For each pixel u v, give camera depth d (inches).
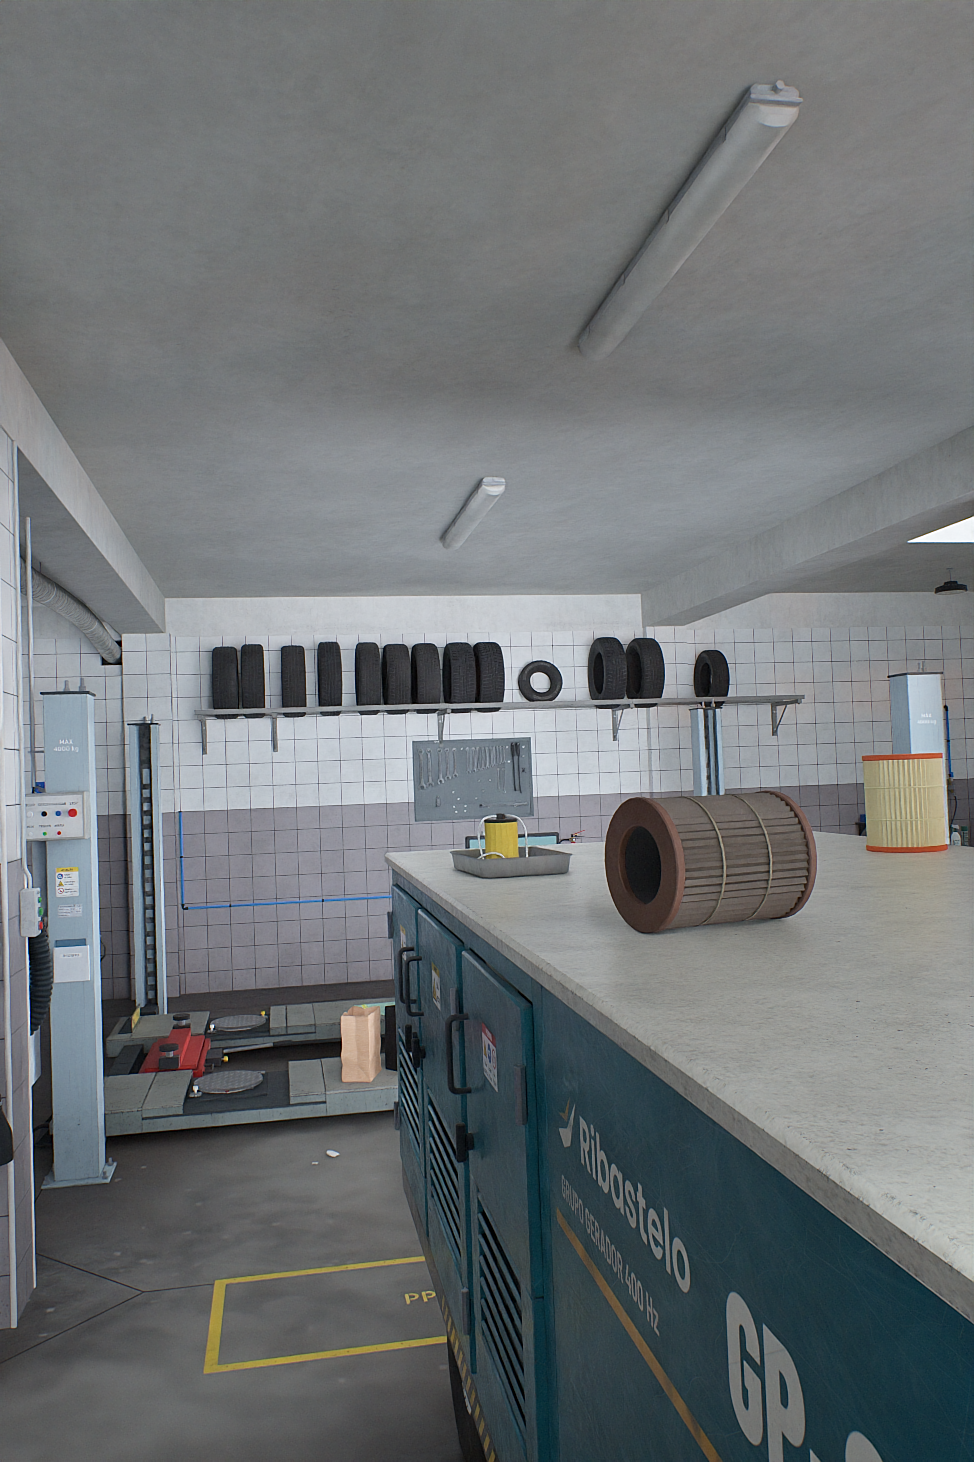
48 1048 310.37
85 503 226.46
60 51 96.95
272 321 155.89
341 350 167.46
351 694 397.51
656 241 131.18
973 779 440.27
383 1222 181.20
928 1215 23.22
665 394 192.87
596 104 107.63
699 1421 37.62
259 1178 203.25
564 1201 55.26
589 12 94.47
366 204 124.88
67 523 217.41
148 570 335.02
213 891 386.13
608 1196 47.58
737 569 330.27
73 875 206.76
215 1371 137.36
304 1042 292.16
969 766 440.19
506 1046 65.35
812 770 428.12
